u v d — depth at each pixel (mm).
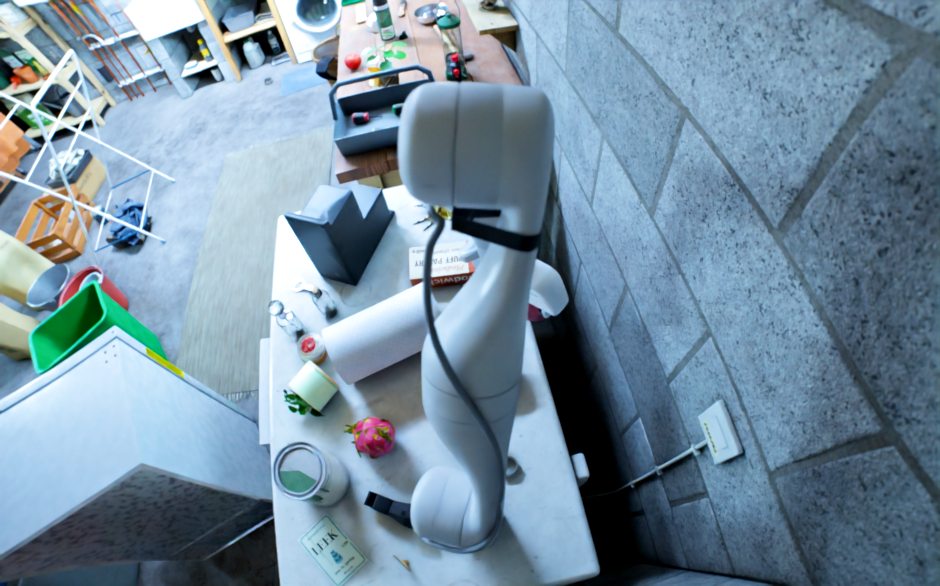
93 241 2496
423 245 1086
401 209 1157
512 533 727
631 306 915
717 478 635
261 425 894
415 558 715
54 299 1946
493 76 1406
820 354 376
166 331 2036
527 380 882
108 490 815
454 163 282
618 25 646
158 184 2715
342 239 927
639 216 778
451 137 274
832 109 301
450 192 297
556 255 1522
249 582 1384
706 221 557
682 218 622
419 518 469
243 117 2999
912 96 237
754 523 529
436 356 368
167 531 1101
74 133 3400
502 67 1433
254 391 1824
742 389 537
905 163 251
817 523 400
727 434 568
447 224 1115
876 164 273
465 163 280
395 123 1305
